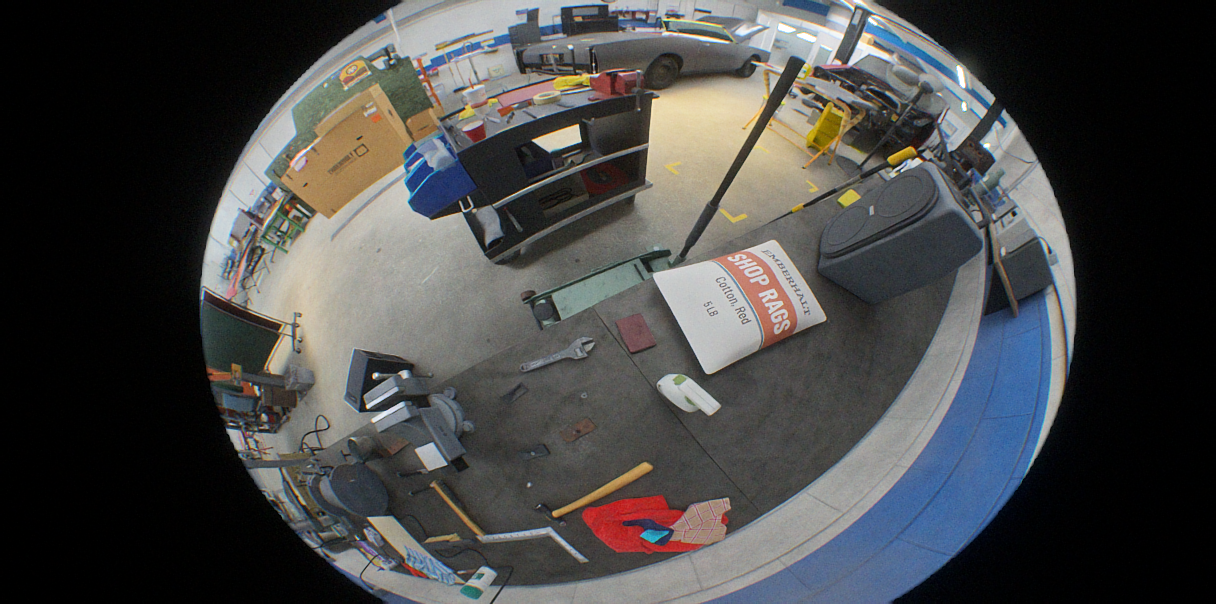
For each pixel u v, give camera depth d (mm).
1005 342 243
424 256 1632
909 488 234
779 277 595
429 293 1532
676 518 473
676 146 2086
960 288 724
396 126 1583
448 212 861
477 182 825
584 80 829
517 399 595
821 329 678
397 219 1773
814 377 630
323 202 1569
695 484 531
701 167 1982
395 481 450
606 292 1422
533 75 3168
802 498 483
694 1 2016
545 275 1594
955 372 425
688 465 550
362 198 1937
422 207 755
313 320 1386
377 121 1249
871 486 345
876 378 626
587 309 680
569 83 855
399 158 1996
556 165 1480
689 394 370
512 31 1984
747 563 305
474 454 532
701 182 1911
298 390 1050
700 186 1893
